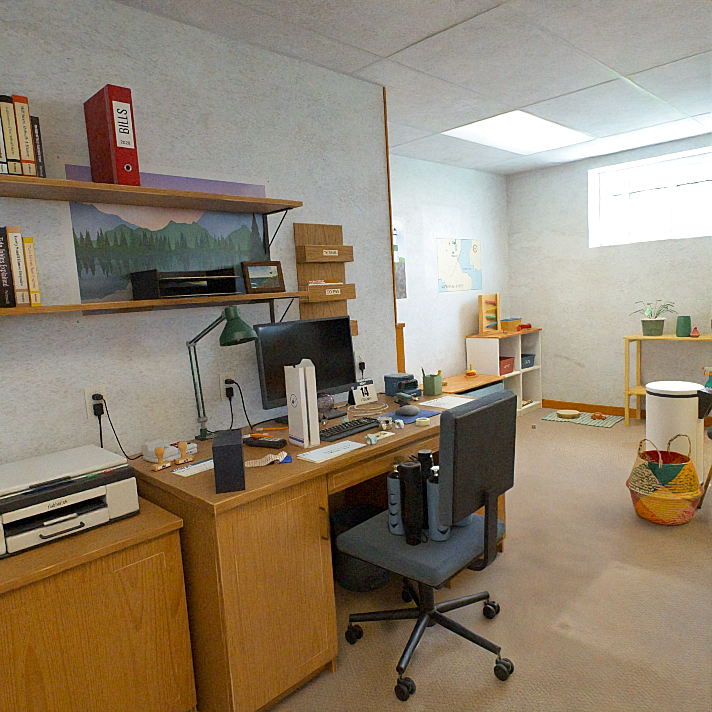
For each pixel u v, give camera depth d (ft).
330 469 5.762
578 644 6.348
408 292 14.810
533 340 17.930
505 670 5.798
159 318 6.754
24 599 4.322
